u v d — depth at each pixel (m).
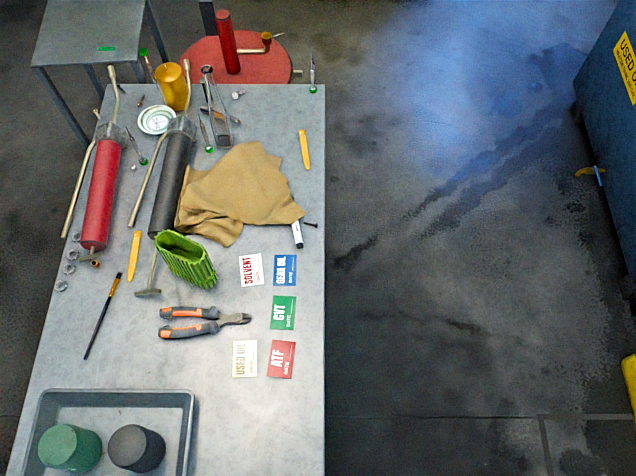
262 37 1.575
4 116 2.506
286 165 1.301
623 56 2.071
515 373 1.937
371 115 2.511
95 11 1.580
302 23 2.809
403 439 1.827
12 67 2.657
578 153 2.408
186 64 1.338
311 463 0.982
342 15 2.838
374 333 2.006
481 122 2.492
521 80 2.619
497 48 2.724
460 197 2.295
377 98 2.561
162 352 1.080
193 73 1.696
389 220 2.241
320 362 1.071
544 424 1.852
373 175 2.349
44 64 1.478
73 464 0.904
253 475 0.972
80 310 1.123
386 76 2.630
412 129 2.472
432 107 2.535
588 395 1.900
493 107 2.536
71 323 1.109
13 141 2.436
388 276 2.119
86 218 1.167
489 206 2.274
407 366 1.947
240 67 1.708
